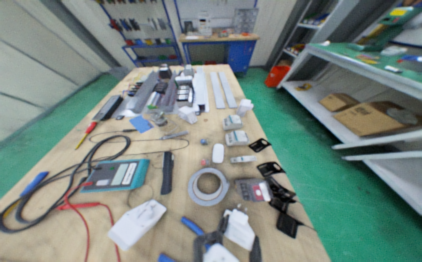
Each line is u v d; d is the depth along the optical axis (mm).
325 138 1243
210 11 1636
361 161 1057
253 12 1521
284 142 1213
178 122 435
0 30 1294
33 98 1482
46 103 1596
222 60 2453
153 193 270
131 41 1804
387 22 880
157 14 1645
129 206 253
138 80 689
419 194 724
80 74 2072
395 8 837
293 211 244
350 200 848
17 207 254
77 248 210
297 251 204
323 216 786
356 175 971
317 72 1752
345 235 720
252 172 302
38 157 1125
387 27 909
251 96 1834
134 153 345
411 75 692
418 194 724
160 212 227
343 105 1160
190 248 208
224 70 780
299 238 215
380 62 828
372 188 902
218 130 405
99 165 281
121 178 259
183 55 2280
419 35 871
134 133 400
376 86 1187
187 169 309
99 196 267
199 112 463
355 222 763
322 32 1301
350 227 746
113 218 239
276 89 1970
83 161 324
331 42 1391
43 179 296
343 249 679
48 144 1232
